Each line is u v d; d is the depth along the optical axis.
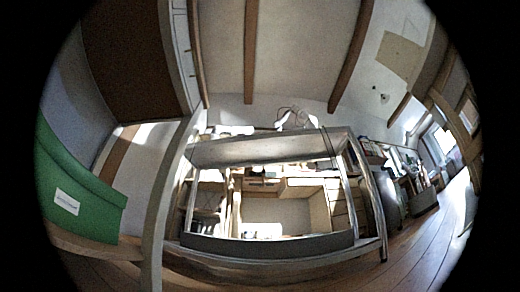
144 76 0.317
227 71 1.887
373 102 2.103
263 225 1.490
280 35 1.378
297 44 1.473
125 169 0.606
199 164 1.222
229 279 0.488
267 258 0.512
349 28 1.035
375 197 0.496
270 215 1.568
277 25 1.245
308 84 2.051
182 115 0.504
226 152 1.054
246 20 1.112
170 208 1.193
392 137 2.587
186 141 0.467
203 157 1.118
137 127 0.715
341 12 0.847
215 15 1.068
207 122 2.383
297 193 1.455
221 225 1.162
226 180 1.450
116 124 0.473
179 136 0.434
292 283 0.425
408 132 2.621
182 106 0.465
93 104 0.270
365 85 1.827
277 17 1.136
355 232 0.655
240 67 1.839
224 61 1.732
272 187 1.543
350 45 1.276
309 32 1.276
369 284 0.185
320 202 1.315
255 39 1.366
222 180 1.548
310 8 0.936
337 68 1.697
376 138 2.582
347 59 1.470
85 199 0.088
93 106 0.274
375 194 0.504
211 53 1.591
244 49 1.495
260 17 1.147
